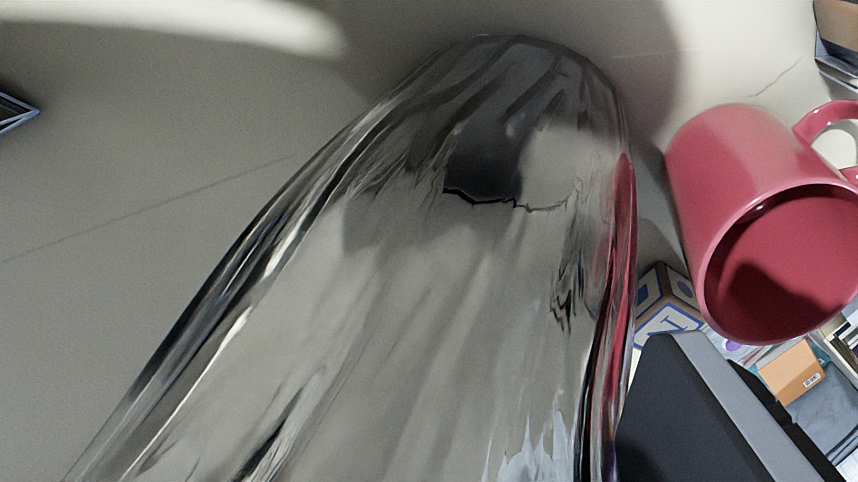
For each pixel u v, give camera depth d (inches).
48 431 6.07
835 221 8.66
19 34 4.75
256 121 5.88
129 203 5.61
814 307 7.83
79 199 5.40
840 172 7.11
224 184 5.96
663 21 7.86
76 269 5.61
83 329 5.85
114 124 5.30
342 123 6.30
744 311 7.50
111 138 5.33
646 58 7.96
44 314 5.63
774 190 5.93
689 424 2.03
